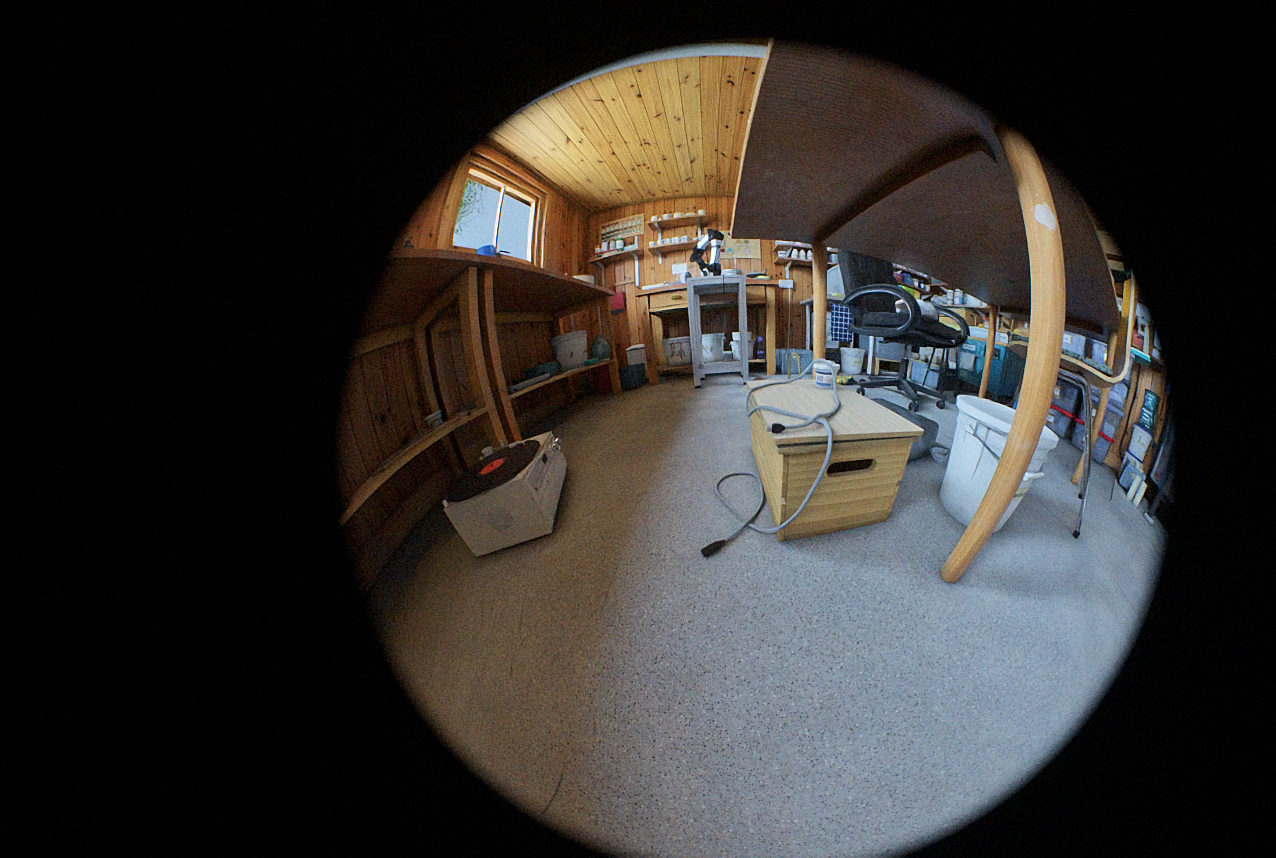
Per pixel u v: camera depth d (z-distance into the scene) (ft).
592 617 0.886
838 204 1.135
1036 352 0.410
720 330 7.527
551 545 1.268
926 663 0.636
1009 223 0.461
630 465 2.269
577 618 0.859
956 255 1.369
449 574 0.730
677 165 3.019
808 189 0.983
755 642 0.862
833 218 1.388
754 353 8.097
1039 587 0.680
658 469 2.187
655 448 2.599
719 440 2.722
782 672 0.733
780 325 7.701
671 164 2.922
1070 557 0.695
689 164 3.061
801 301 7.090
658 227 5.051
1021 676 0.336
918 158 0.376
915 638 0.760
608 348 4.790
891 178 0.646
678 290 5.214
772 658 0.792
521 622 0.723
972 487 1.218
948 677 0.538
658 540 1.407
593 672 0.637
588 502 1.725
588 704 0.497
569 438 3.080
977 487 1.178
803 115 0.290
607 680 0.623
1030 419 0.505
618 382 5.578
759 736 0.493
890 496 1.367
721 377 6.640
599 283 5.844
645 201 4.533
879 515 1.437
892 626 0.845
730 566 1.246
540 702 0.407
